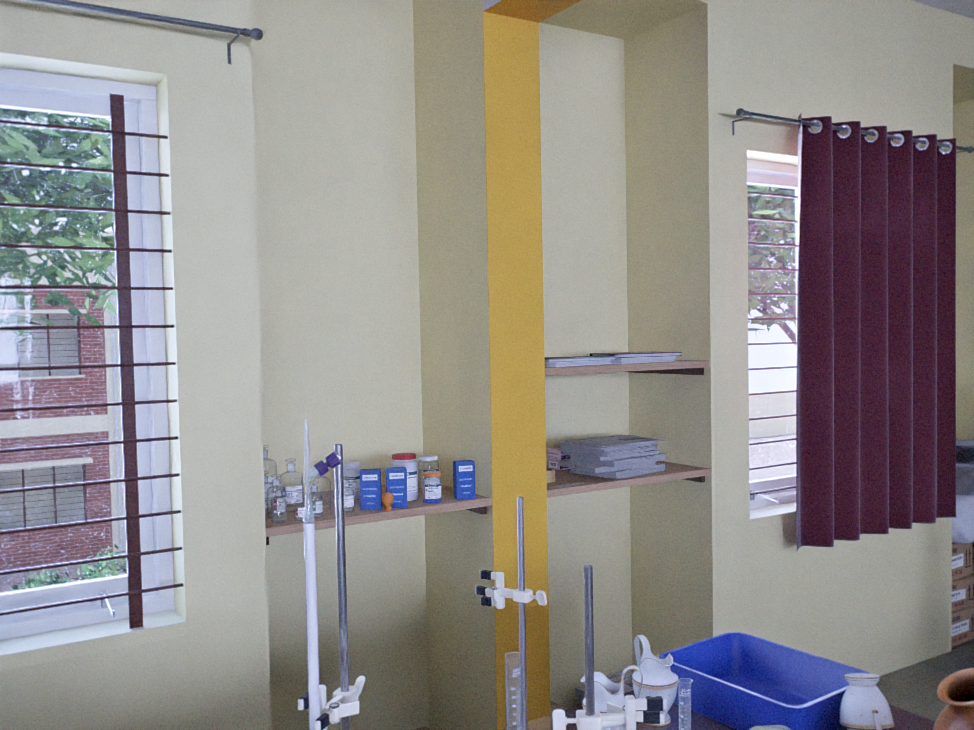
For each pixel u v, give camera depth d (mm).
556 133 4167
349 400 3654
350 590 3679
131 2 2661
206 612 2825
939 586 4939
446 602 3715
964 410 5791
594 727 1136
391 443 3760
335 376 3620
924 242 4602
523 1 3207
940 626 4954
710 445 3988
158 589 2761
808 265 4181
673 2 3885
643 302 4322
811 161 4157
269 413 3479
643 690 2079
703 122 3947
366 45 3653
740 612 4108
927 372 4628
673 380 4169
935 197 4586
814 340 4186
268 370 3473
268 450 3481
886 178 4367
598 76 4288
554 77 4153
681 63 4045
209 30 2783
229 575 2860
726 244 3999
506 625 3425
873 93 4522
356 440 3675
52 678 2596
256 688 2916
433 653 3831
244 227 2856
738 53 4008
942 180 4709
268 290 3465
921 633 4861
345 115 3613
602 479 3757
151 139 2843
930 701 4348
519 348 3424
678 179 4090
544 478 3502
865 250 4397
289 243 3504
